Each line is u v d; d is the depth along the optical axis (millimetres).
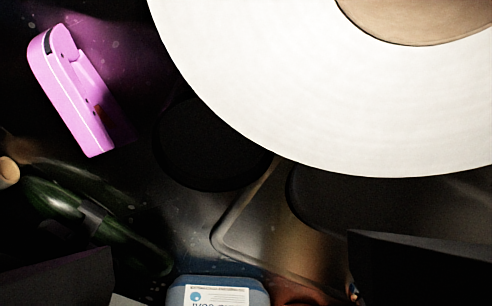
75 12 340
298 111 102
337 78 96
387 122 101
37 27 351
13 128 413
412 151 105
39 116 401
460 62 91
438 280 60
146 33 343
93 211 252
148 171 424
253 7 89
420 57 91
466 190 611
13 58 370
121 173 430
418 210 546
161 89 370
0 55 369
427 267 62
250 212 438
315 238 448
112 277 98
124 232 444
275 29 91
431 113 98
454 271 56
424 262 63
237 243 466
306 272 479
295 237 450
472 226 573
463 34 87
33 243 270
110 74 368
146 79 367
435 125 100
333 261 464
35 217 481
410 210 538
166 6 91
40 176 445
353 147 106
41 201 418
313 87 98
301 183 469
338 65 94
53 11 341
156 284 525
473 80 93
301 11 89
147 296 541
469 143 102
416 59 92
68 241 262
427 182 598
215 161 296
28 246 271
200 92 102
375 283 79
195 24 93
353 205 493
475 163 104
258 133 107
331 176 521
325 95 99
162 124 283
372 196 525
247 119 105
